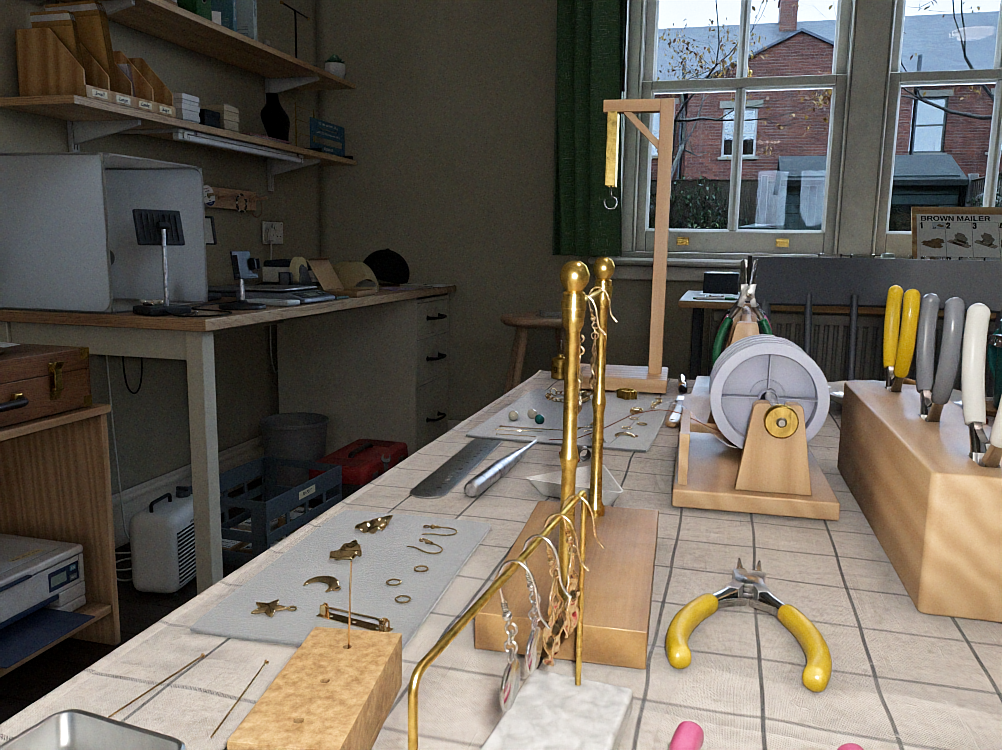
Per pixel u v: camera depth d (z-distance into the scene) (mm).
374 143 3437
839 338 2972
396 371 3075
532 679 305
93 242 1827
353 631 314
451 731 289
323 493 2546
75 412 1691
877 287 1322
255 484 3087
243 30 2646
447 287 3275
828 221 3095
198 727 289
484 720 296
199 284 2181
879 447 493
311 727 252
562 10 2973
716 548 468
